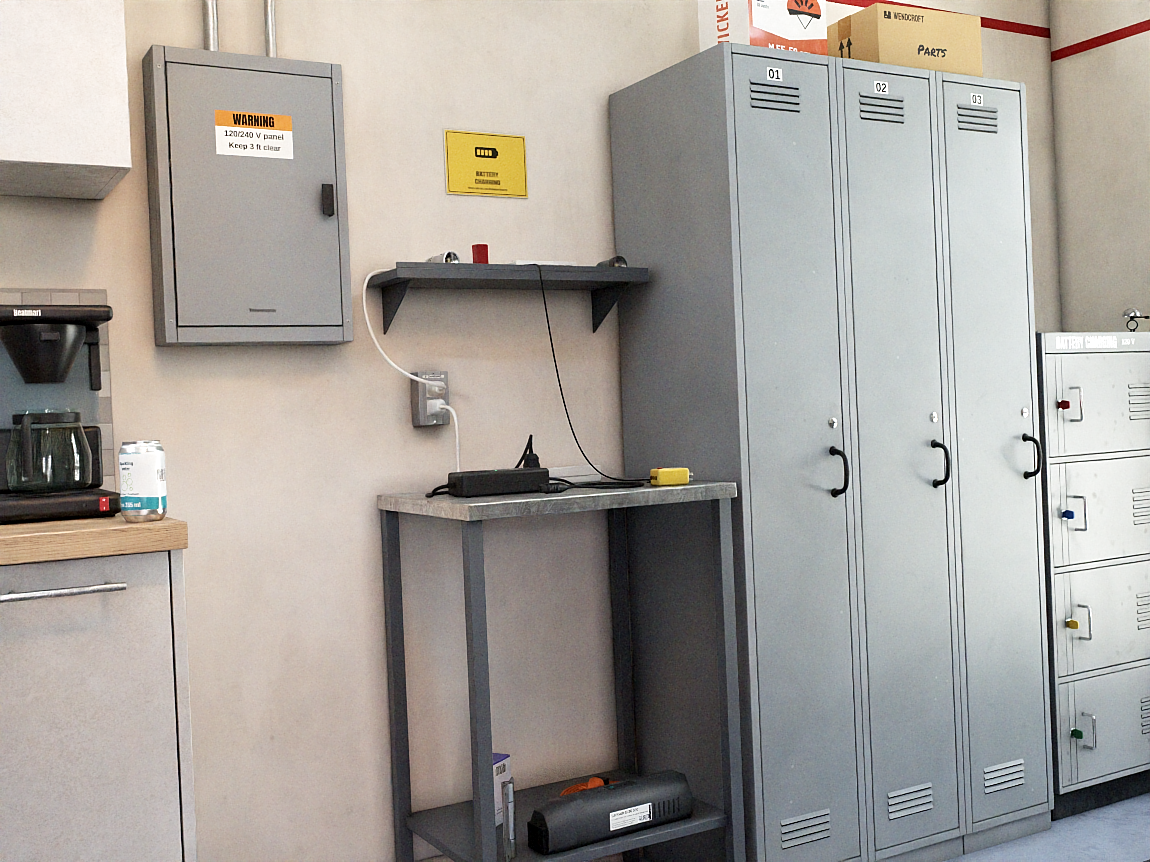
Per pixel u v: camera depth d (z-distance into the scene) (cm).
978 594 285.0
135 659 182.2
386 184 263.9
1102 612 306.8
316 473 255.4
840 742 263.8
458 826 251.8
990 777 285.7
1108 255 355.1
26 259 228.6
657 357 276.7
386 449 263.1
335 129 247.9
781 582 256.4
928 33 293.0
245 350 248.5
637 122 279.8
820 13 281.9
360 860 259.0
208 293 234.7
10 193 224.5
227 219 236.6
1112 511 309.2
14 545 170.6
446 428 270.1
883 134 272.3
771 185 256.6
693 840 272.2
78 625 178.3
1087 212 360.5
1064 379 301.0
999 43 358.3
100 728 179.6
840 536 264.6
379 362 262.6
